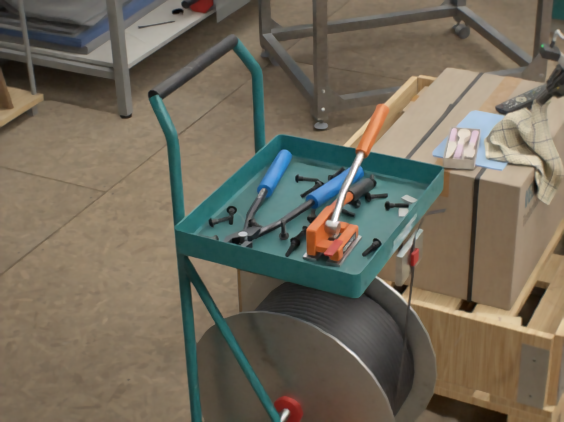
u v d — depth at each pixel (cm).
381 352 213.7
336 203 195.0
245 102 433.7
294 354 208.9
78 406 283.4
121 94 419.7
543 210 298.8
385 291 219.0
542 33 417.2
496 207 275.5
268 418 220.1
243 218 206.4
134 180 383.2
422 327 218.9
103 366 296.9
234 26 501.9
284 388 214.2
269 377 214.7
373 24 474.9
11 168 393.3
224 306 318.5
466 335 255.7
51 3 442.6
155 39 438.8
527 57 434.0
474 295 290.6
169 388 288.3
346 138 405.1
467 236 283.3
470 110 306.2
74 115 428.4
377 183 216.1
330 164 222.8
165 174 386.2
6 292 327.8
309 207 206.7
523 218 279.4
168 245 347.0
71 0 446.9
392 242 192.7
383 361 213.4
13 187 381.6
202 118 422.8
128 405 283.1
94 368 296.3
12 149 405.7
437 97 314.0
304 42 483.5
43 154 401.7
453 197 279.8
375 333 215.1
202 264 337.3
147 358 299.2
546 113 283.0
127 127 418.2
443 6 483.6
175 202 197.3
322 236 194.3
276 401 215.1
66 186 381.0
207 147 402.4
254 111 218.4
